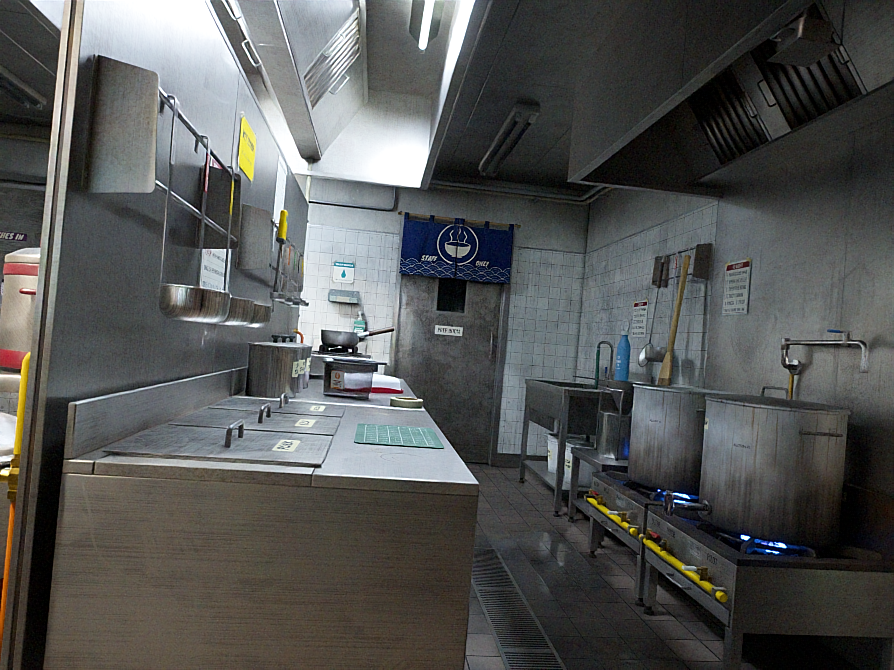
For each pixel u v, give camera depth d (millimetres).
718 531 2124
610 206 4789
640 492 3071
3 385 1391
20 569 821
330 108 3029
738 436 2043
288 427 1246
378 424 1454
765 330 2751
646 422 2696
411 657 896
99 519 845
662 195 3901
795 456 1950
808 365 2461
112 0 914
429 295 5168
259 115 1979
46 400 826
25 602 820
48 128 4758
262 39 2089
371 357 3019
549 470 4269
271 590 872
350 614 886
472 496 909
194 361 1495
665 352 3370
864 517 2056
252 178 1945
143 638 851
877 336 2135
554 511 3841
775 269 2718
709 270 3252
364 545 889
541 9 2556
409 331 5146
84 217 886
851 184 2316
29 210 4711
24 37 3230
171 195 962
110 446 949
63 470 840
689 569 1942
